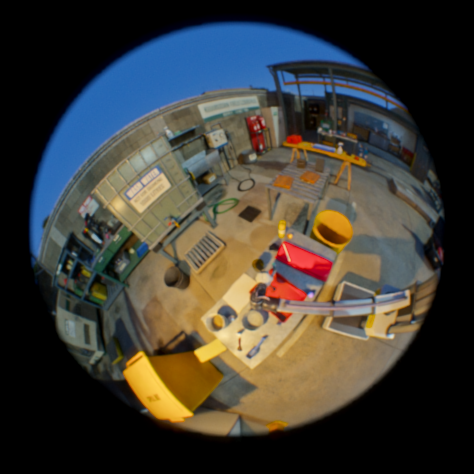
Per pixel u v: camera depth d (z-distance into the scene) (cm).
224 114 223.4
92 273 118.0
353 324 56.5
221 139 231.0
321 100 347.3
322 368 50.6
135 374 24.2
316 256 74.3
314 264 71.2
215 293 139.1
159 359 44.9
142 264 199.4
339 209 160.9
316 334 80.2
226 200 240.2
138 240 213.7
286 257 80.0
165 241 152.1
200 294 142.0
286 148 351.8
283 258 80.4
